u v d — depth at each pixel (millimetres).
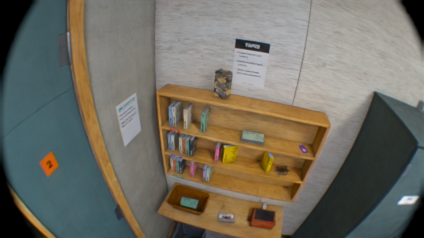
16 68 259
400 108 572
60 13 344
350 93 766
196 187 1368
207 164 1048
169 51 910
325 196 1061
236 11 740
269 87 874
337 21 632
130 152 895
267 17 719
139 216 1050
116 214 805
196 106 1015
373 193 562
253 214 1124
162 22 840
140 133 962
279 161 1051
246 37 788
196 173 1200
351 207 701
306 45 731
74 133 525
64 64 427
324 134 784
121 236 850
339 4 589
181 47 885
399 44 552
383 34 570
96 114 624
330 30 663
